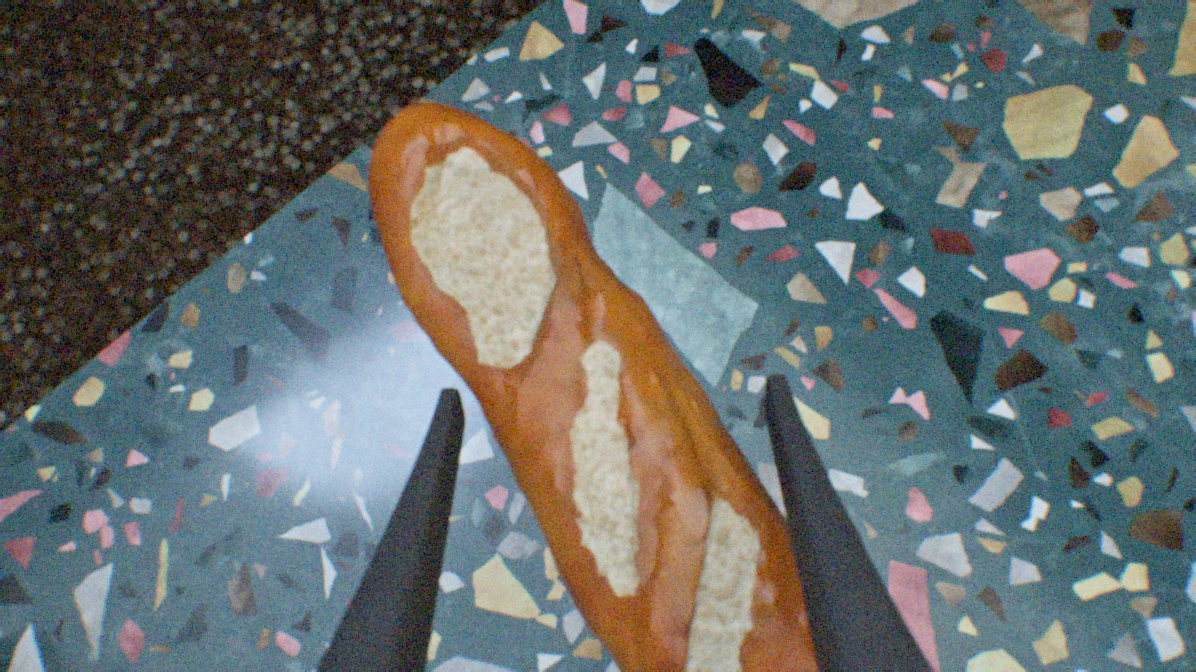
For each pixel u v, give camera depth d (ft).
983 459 1.238
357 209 1.428
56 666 1.282
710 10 1.462
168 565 1.306
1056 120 1.357
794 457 0.464
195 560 1.304
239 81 4.692
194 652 1.269
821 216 1.352
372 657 0.377
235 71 4.710
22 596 1.314
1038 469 1.227
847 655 0.365
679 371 0.517
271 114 4.621
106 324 4.397
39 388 4.341
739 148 1.394
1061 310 1.281
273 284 1.407
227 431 1.351
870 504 1.236
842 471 1.251
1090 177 1.329
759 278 1.336
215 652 1.267
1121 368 1.252
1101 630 1.167
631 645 0.494
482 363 0.504
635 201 1.387
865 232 1.339
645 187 1.391
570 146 1.422
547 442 0.491
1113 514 1.203
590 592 0.498
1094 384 1.250
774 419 0.502
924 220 1.335
